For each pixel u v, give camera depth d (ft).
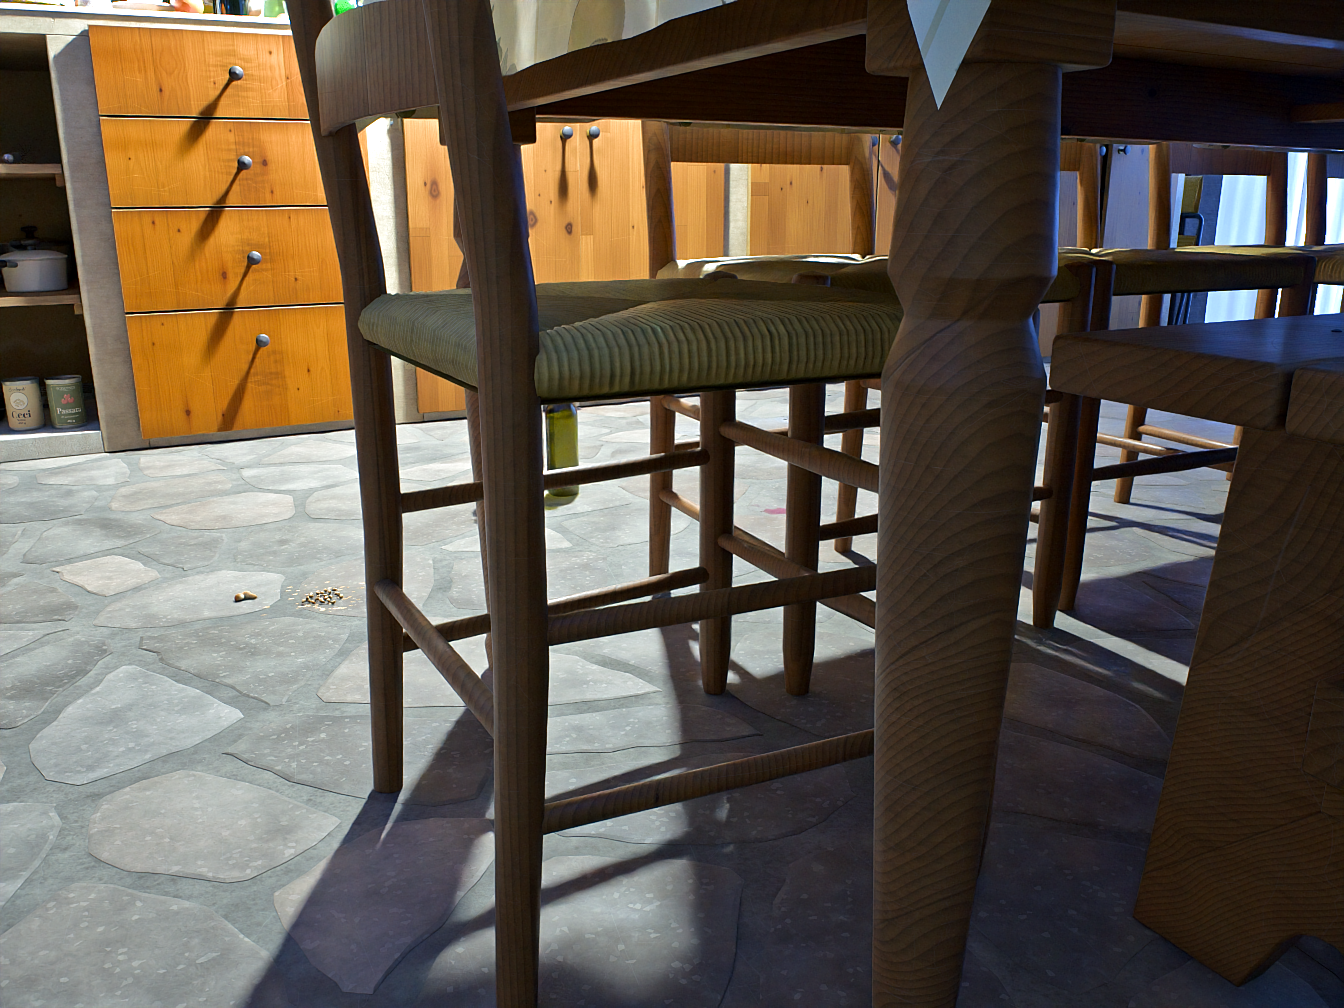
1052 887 2.770
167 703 3.814
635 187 9.041
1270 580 2.199
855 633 4.441
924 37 1.066
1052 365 2.041
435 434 8.283
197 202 7.528
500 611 2.062
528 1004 2.313
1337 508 2.055
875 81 4.181
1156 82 4.884
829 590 2.375
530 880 2.228
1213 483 6.794
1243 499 2.229
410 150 8.114
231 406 7.975
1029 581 5.027
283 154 7.711
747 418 8.882
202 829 3.040
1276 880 2.273
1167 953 2.525
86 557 5.425
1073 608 4.702
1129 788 3.239
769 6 1.996
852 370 2.241
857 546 5.546
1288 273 4.744
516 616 2.057
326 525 5.939
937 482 1.669
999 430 1.631
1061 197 11.304
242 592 4.914
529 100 3.108
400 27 1.902
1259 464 2.187
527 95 3.109
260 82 7.523
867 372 2.283
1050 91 1.533
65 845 2.967
